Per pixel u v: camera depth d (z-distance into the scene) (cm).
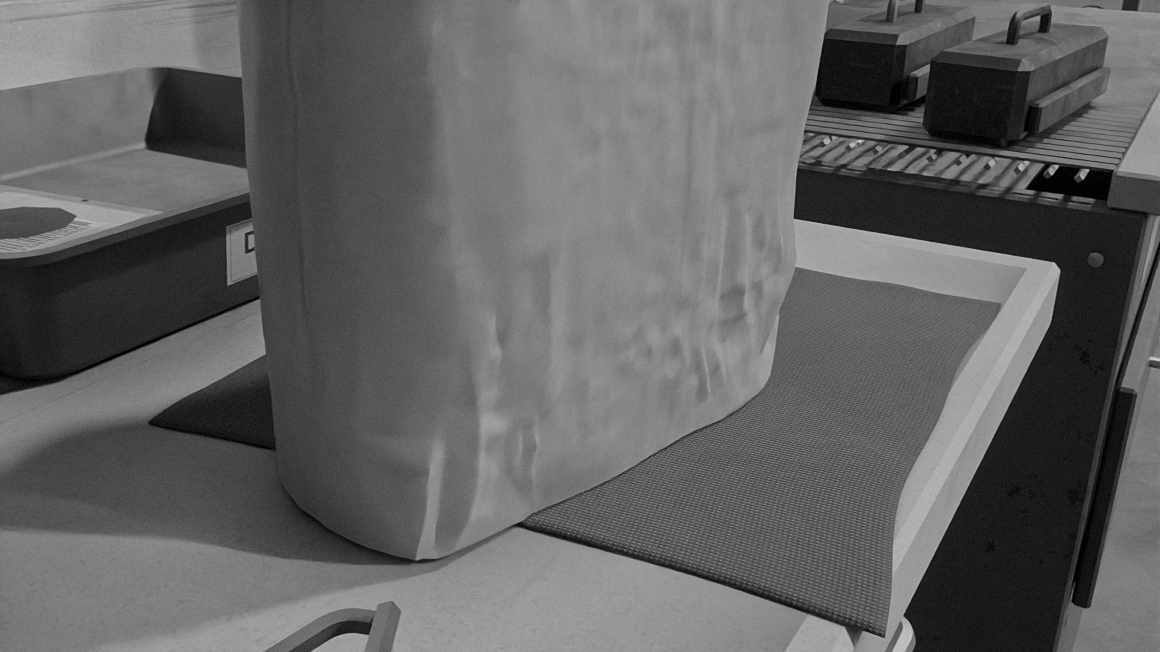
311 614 33.5
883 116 103.7
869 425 45.3
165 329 52.0
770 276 46.4
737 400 45.9
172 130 85.2
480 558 36.4
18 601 33.8
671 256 39.8
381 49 30.4
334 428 35.3
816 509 39.3
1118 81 123.5
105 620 33.0
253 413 45.2
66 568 35.4
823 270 63.0
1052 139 95.3
